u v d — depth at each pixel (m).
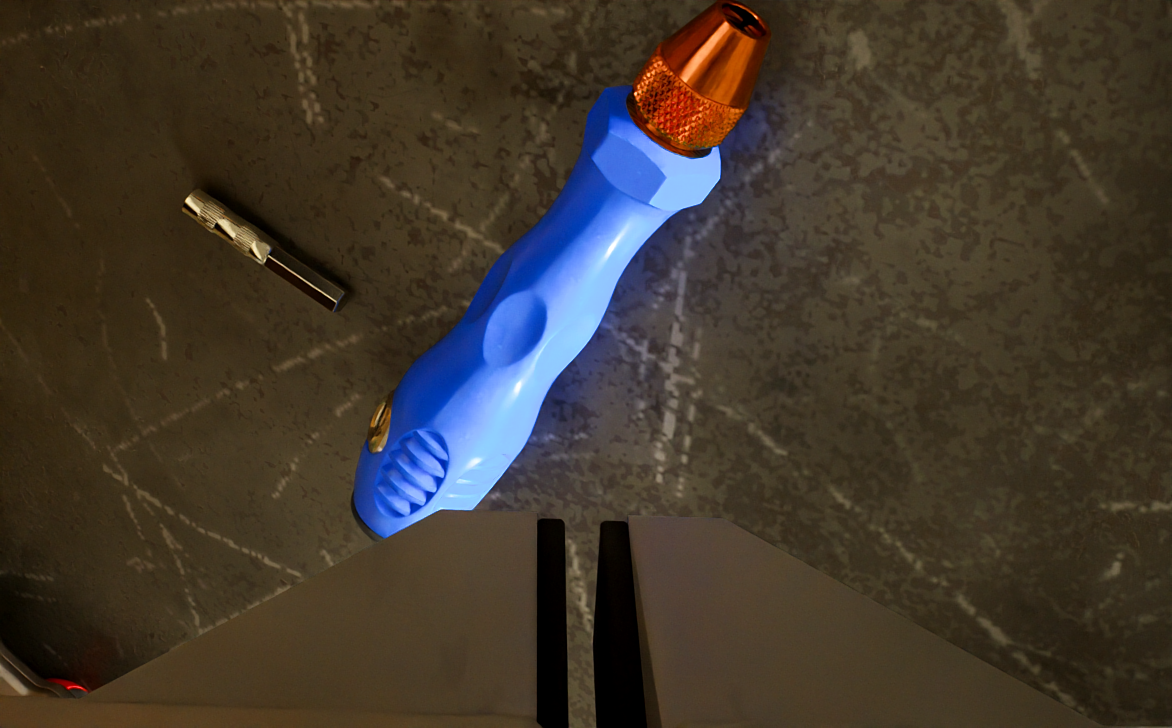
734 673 0.085
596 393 0.218
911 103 0.179
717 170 0.183
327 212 0.223
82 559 0.287
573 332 0.198
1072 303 0.181
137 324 0.251
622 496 0.224
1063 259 0.179
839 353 0.198
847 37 0.178
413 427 0.209
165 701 0.079
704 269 0.201
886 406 0.199
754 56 0.171
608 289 0.194
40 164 0.244
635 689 0.091
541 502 0.231
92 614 0.294
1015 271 0.183
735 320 0.202
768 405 0.206
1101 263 0.178
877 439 0.202
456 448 0.207
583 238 0.187
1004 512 0.198
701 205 0.197
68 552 0.288
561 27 0.193
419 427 0.208
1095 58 0.167
